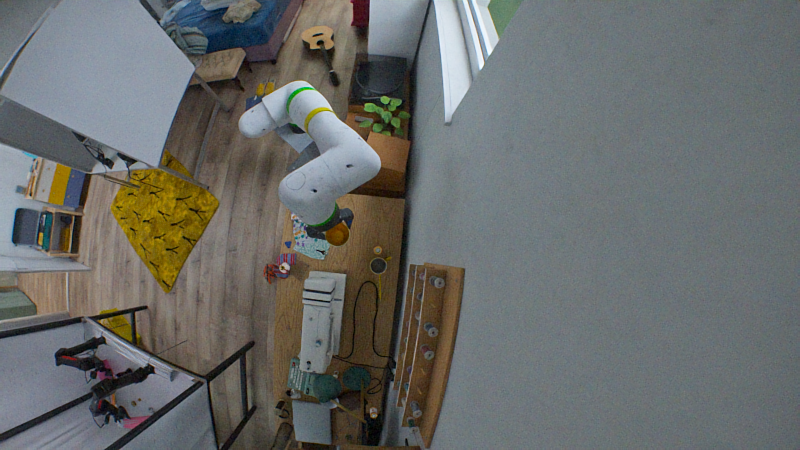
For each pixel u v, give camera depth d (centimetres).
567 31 14.6
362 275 108.5
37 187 106.0
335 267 108.8
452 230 55.0
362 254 109.7
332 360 103.5
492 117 36.2
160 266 178.9
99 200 187.0
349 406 97.7
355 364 102.9
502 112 32.6
